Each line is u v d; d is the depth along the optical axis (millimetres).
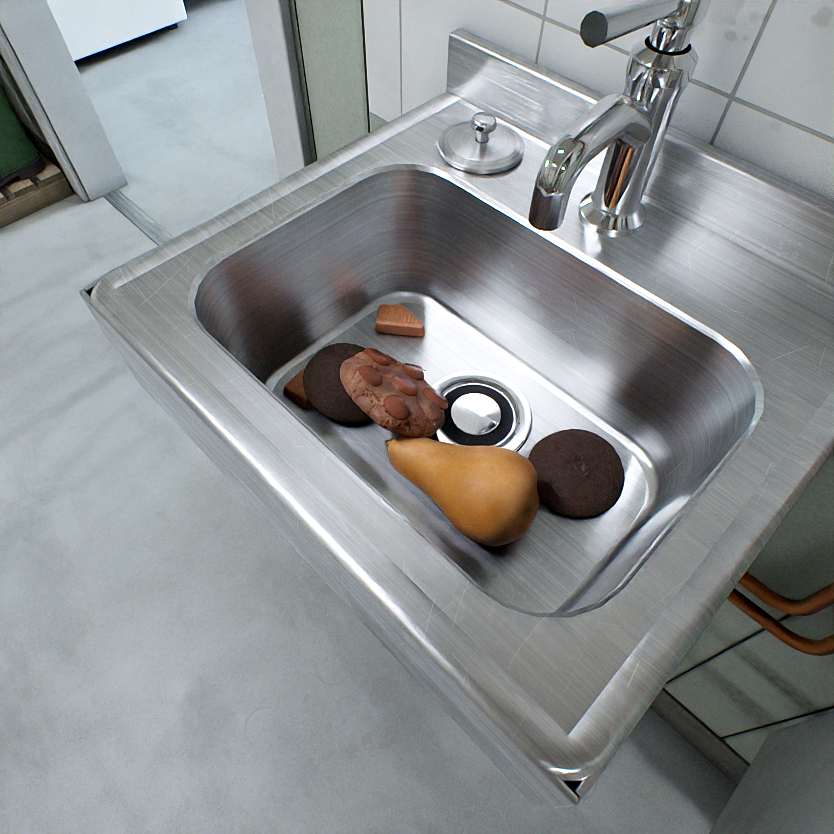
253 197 441
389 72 584
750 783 700
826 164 365
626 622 276
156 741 1019
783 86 357
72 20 2095
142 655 1095
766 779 670
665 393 425
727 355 373
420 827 956
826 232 374
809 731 661
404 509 440
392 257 528
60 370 1455
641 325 409
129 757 1006
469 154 464
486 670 262
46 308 1568
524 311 481
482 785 989
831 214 366
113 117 2063
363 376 434
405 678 1078
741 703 830
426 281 544
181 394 345
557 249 425
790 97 358
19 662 1087
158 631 1119
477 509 377
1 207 1708
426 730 1032
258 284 445
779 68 353
